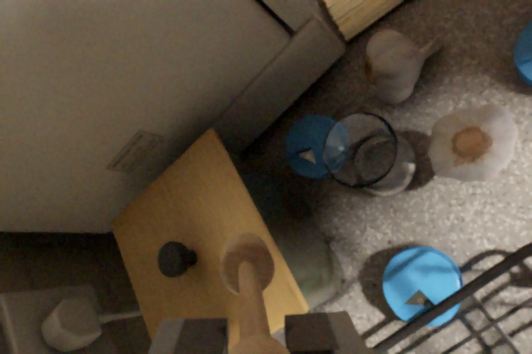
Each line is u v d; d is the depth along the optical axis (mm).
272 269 147
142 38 260
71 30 230
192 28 275
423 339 336
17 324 315
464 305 324
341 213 389
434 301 318
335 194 395
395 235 360
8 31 212
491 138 268
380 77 343
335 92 411
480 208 329
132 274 336
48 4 212
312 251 336
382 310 356
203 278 298
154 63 281
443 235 340
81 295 376
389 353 331
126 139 325
